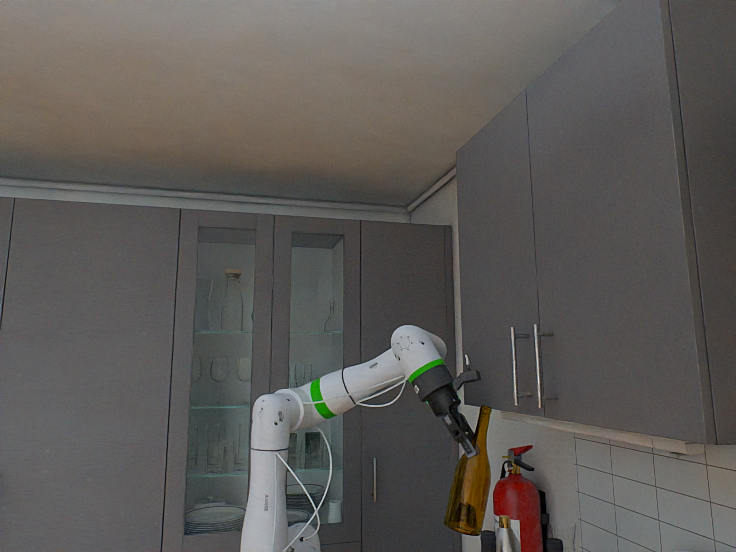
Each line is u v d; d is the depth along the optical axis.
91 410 2.009
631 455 1.358
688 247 0.805
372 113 1.937
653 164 0.871
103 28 1.440
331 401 1.572
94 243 2.107
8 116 1.946
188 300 2.162
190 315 2.155
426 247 2.469
